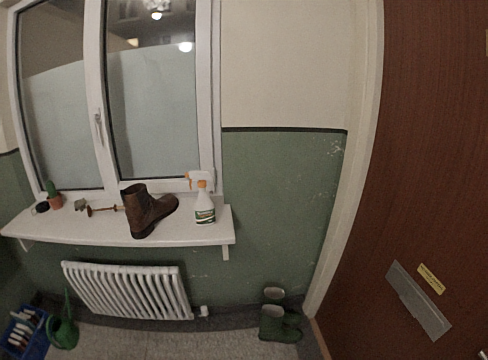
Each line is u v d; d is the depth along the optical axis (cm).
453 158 36.8
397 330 49.9
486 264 24.7
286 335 106.3
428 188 45.9
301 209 100.2
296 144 85.6
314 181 94.6
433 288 39.8
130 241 66.0
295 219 102.3
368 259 73.5
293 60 70.9
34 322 73.2
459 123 33.6
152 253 99.1
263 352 101.1
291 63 71.3
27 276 96.4
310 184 94.9
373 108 64.9
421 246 47.4
